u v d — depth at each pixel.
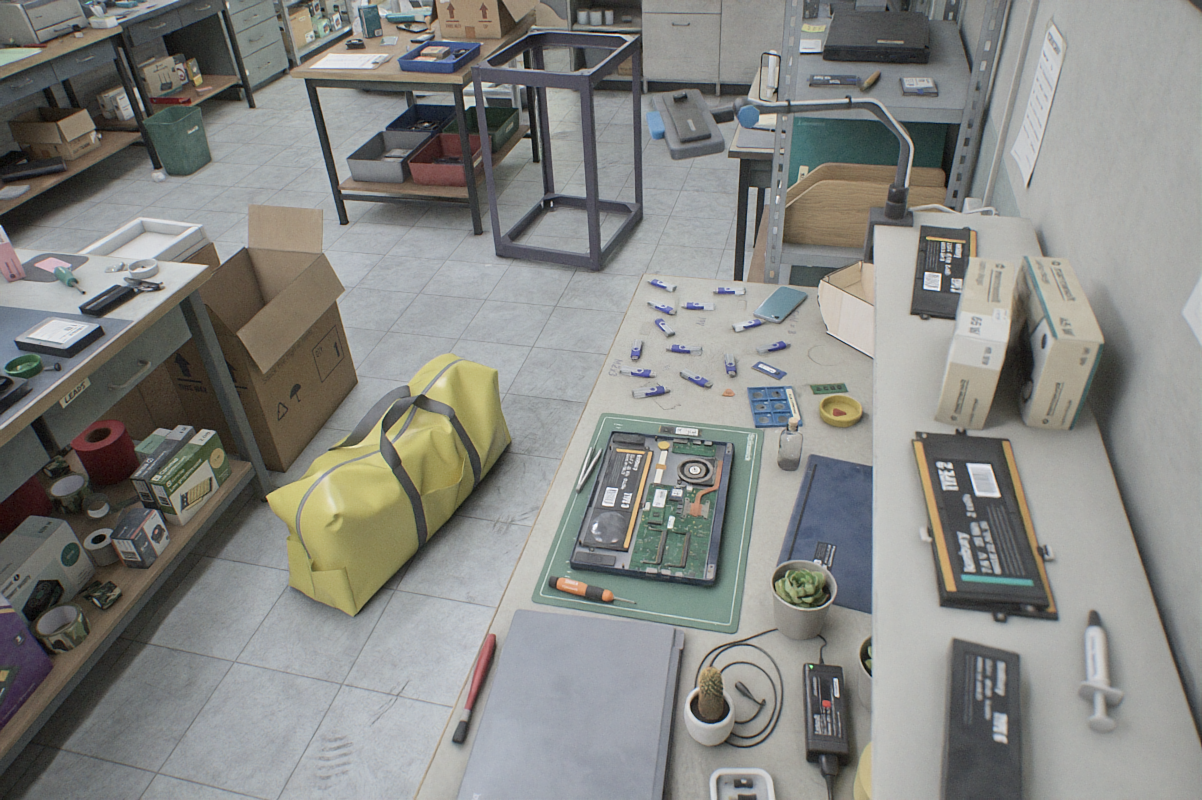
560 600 1.285
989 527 0.732
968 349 0.805
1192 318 0.689
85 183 4.742
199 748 1.955
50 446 1.826
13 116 4.632
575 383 3.027
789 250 2.019
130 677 2.118
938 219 1.229
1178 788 0.557
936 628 0.666
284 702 2.042
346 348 2.985
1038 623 0.665
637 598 1.281
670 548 1.343
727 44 5.233
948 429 0.856
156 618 2.263
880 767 0.578
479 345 3.252
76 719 2.030
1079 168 1.062
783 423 1.588
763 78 3.263
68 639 1.966
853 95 1.825
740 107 1.107
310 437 2.827
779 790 1.039
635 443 1.548
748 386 1.697
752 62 5.259
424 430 2.388
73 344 1.849
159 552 2.210
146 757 1.943
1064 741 0.587
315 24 6.540
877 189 1.920
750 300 1.960
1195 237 0.713
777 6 5.038
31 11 4.107
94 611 2.072
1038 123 1.292
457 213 4.212
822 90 1.860
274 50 6.065
